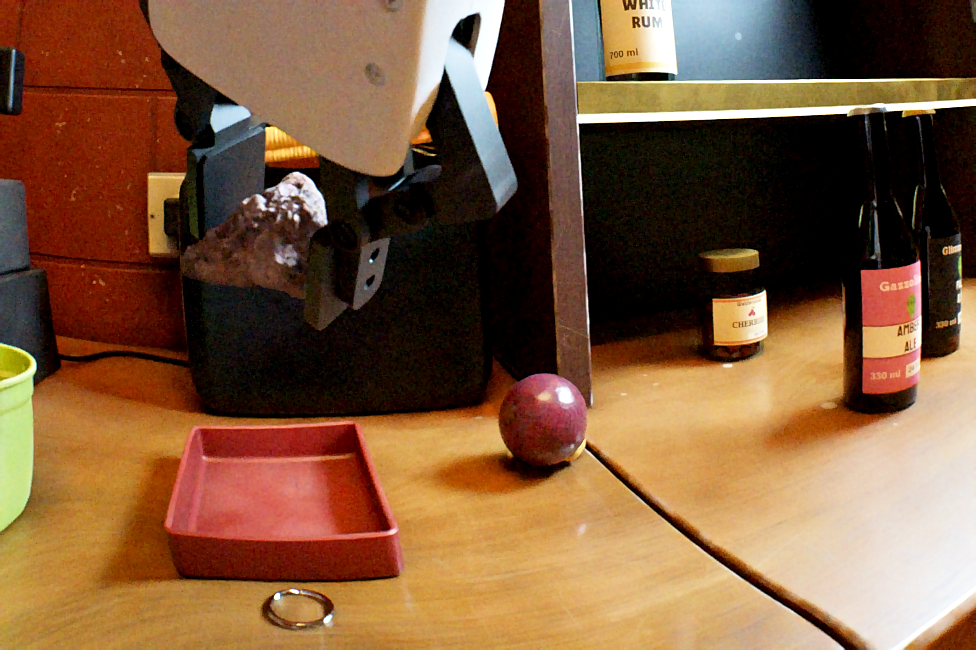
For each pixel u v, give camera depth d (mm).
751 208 860
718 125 793
